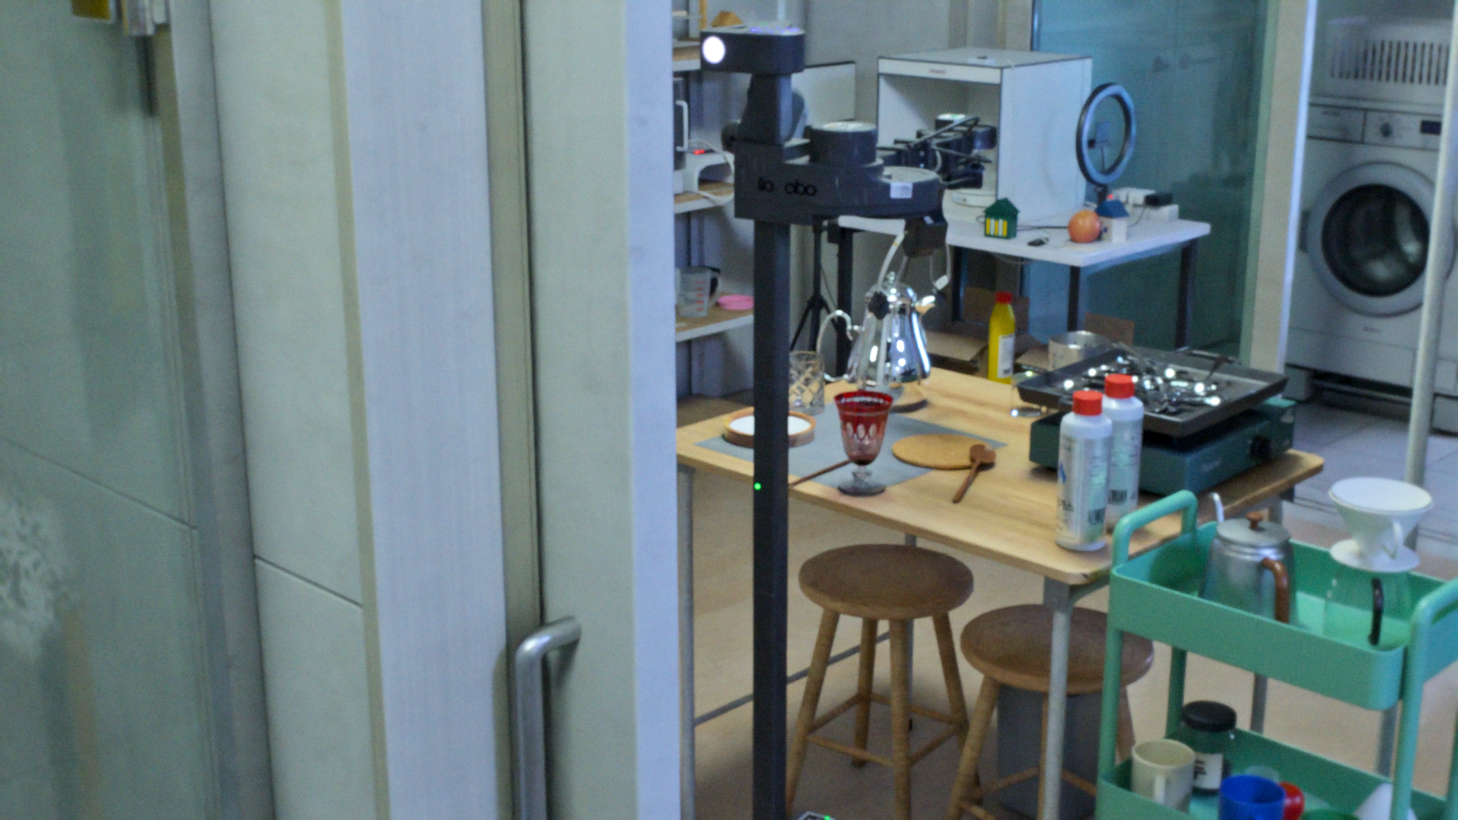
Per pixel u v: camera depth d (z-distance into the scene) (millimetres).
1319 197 5434
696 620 4033
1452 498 4819
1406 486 2226
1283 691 3678
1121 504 2499
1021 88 4565
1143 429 2698
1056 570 2375
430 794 1043
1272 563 2214
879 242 5466
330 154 939
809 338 5338
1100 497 2414
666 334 1012
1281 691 3678
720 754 3416
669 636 1063
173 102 993
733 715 3575
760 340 2340
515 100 995
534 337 1051
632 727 1061
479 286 996
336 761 1064
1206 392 2680
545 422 1060
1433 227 2404
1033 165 4669
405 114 938
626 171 967
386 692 1005
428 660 1022
